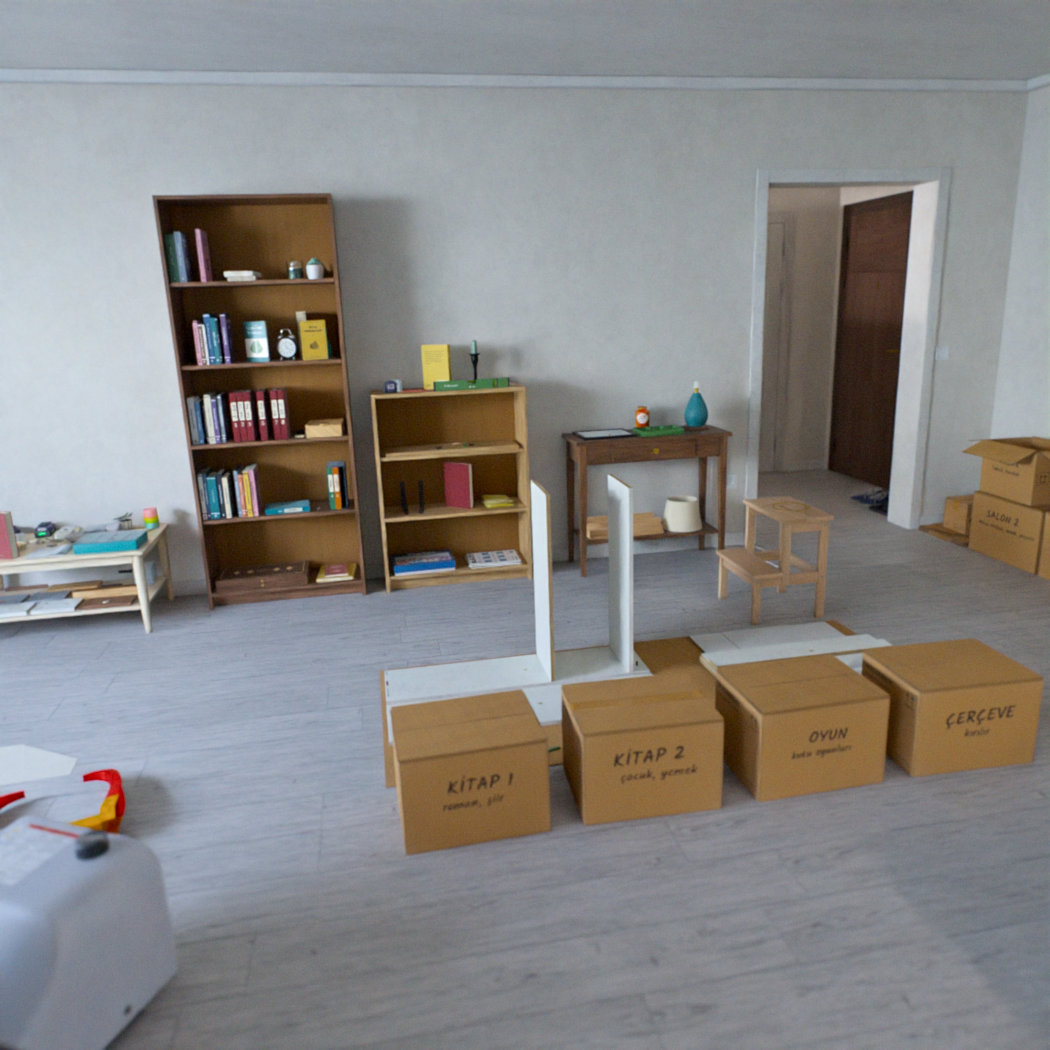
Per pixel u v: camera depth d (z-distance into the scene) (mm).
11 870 1738
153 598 4103
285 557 4555
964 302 4960
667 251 4554
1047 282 4692
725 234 4591
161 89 3920
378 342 4386
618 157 4384
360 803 2552
